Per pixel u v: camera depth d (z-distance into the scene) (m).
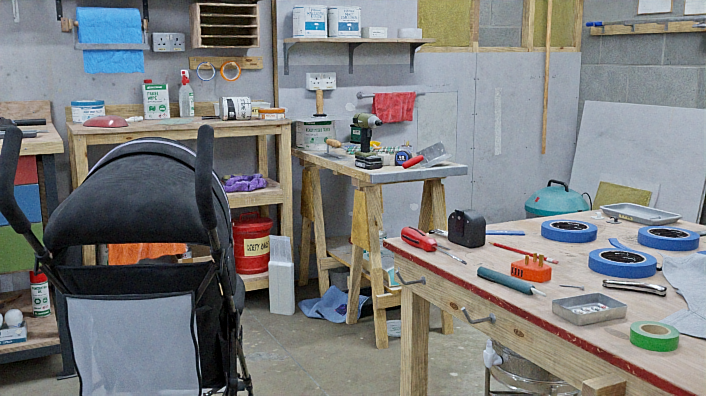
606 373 0.935
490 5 3.950
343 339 2.898
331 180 3.609
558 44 4.161
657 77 3.736
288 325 3.051
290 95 3.420
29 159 2.361
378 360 2.698
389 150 3.132
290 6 3.336
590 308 1.060
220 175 3.418
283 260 3.147
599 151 4.046
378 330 2.797
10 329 2.476
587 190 4.107
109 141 2.788
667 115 3.647
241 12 3.287
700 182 3.447
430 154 2.821
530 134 4.149
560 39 4.156
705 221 3.554
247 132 3.040
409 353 1.470
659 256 1.333
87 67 2.867
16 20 2.893
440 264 1.288
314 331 2.983
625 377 0.905
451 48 3.803
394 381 2.524
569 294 1.125
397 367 2.637
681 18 3.468
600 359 0.942
